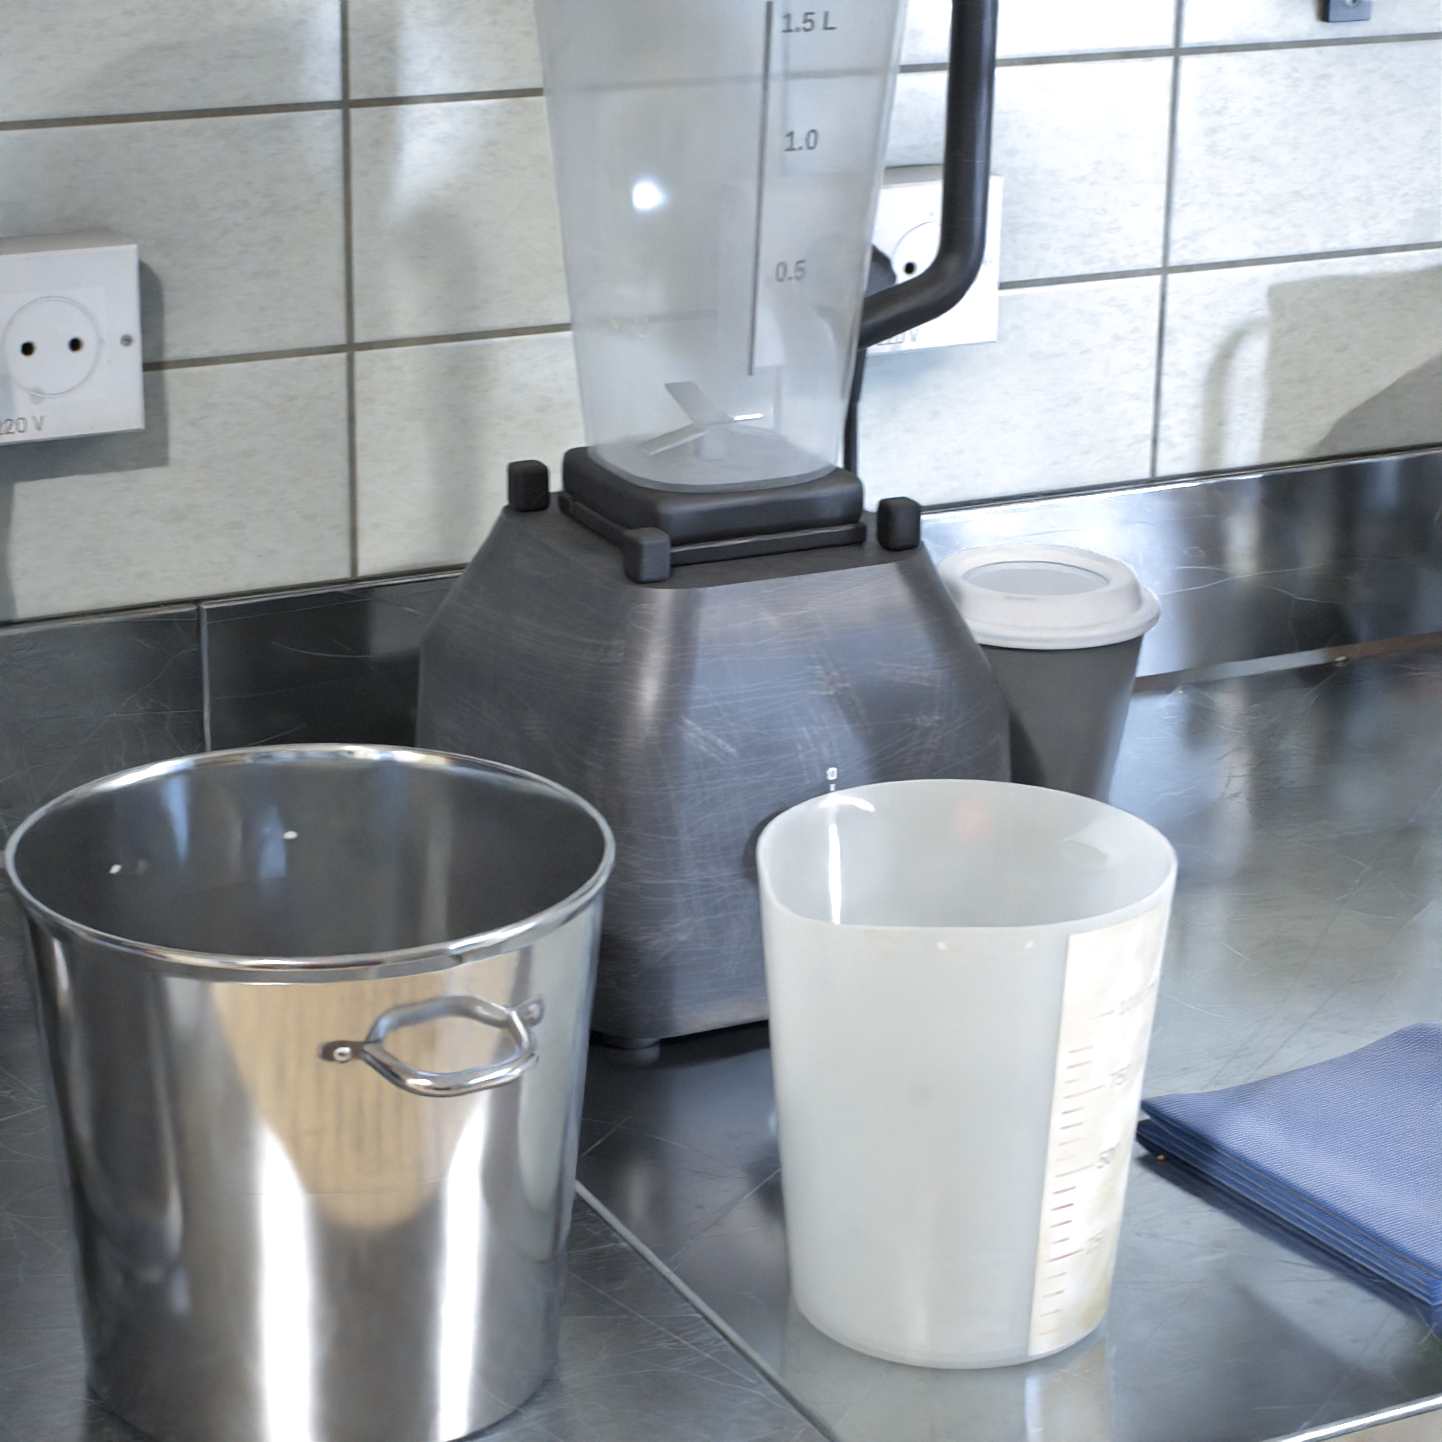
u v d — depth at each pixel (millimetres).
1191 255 1643
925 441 1607
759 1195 1184
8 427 1373
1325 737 1633
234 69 1408
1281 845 1500
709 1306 1111
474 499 1513
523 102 1468
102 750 1464
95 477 1432
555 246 1494
